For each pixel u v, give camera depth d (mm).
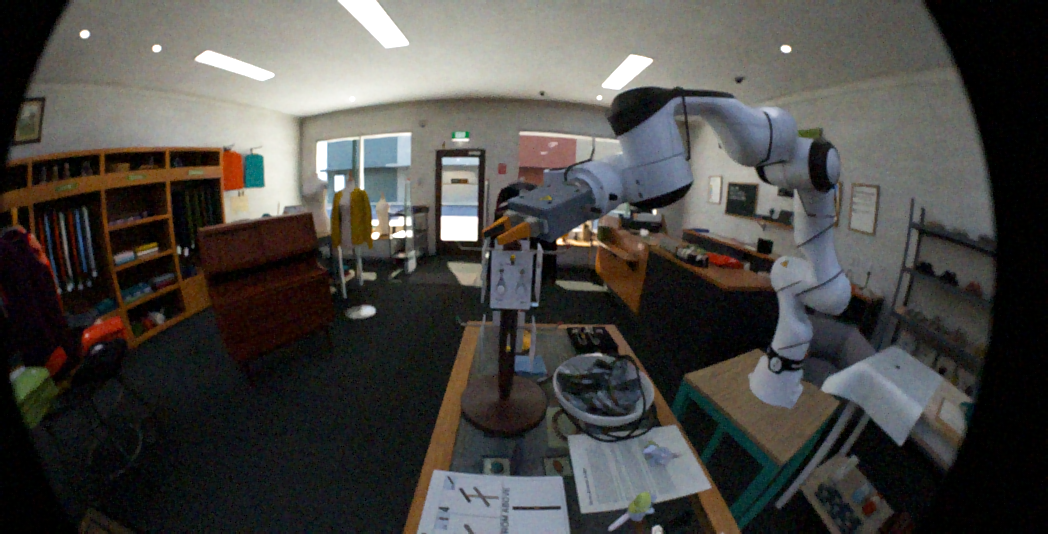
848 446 573
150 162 1580
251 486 847
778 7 909
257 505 763
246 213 3943
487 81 3913
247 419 1267
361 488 1057
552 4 1823
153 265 1987
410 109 5009
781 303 520
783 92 2086
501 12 2010
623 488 343
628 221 3687
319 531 765
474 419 494
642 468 375
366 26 2063
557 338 944
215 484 749
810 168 314
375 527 865
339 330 2592
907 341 665
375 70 3225
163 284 1898
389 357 2247
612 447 432
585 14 1909
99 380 360
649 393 516
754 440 415
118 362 492
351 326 2699
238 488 799
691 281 1893
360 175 5408
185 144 2394
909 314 634
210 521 546
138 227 1719
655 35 2001
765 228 2936
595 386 601
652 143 339
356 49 2524
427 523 291
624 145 377
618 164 419
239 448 1037
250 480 878
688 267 1944
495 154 5177
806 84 1649
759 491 349
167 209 1896
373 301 3356
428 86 4087
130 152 1307
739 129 336
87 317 501
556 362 2288
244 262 1537
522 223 346
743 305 1500
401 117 5054
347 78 3355
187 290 2237
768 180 448
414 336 2623
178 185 2298
